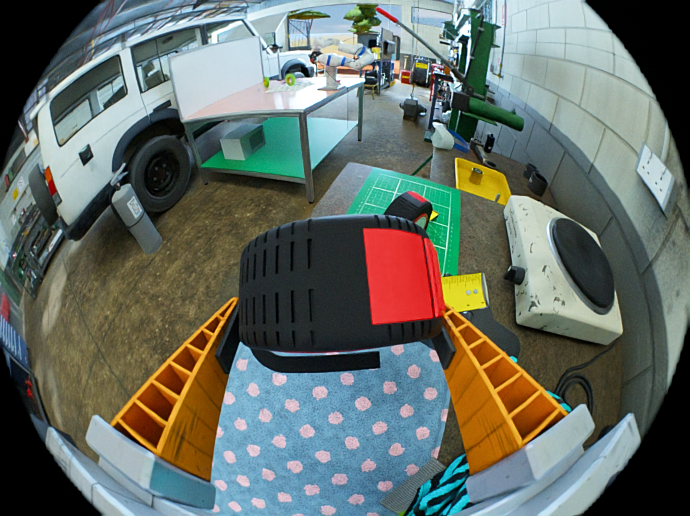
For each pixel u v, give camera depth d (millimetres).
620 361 148
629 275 193
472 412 52
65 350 786
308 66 3026
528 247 261
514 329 242
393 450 167
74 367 736
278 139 2111
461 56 987
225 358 70
